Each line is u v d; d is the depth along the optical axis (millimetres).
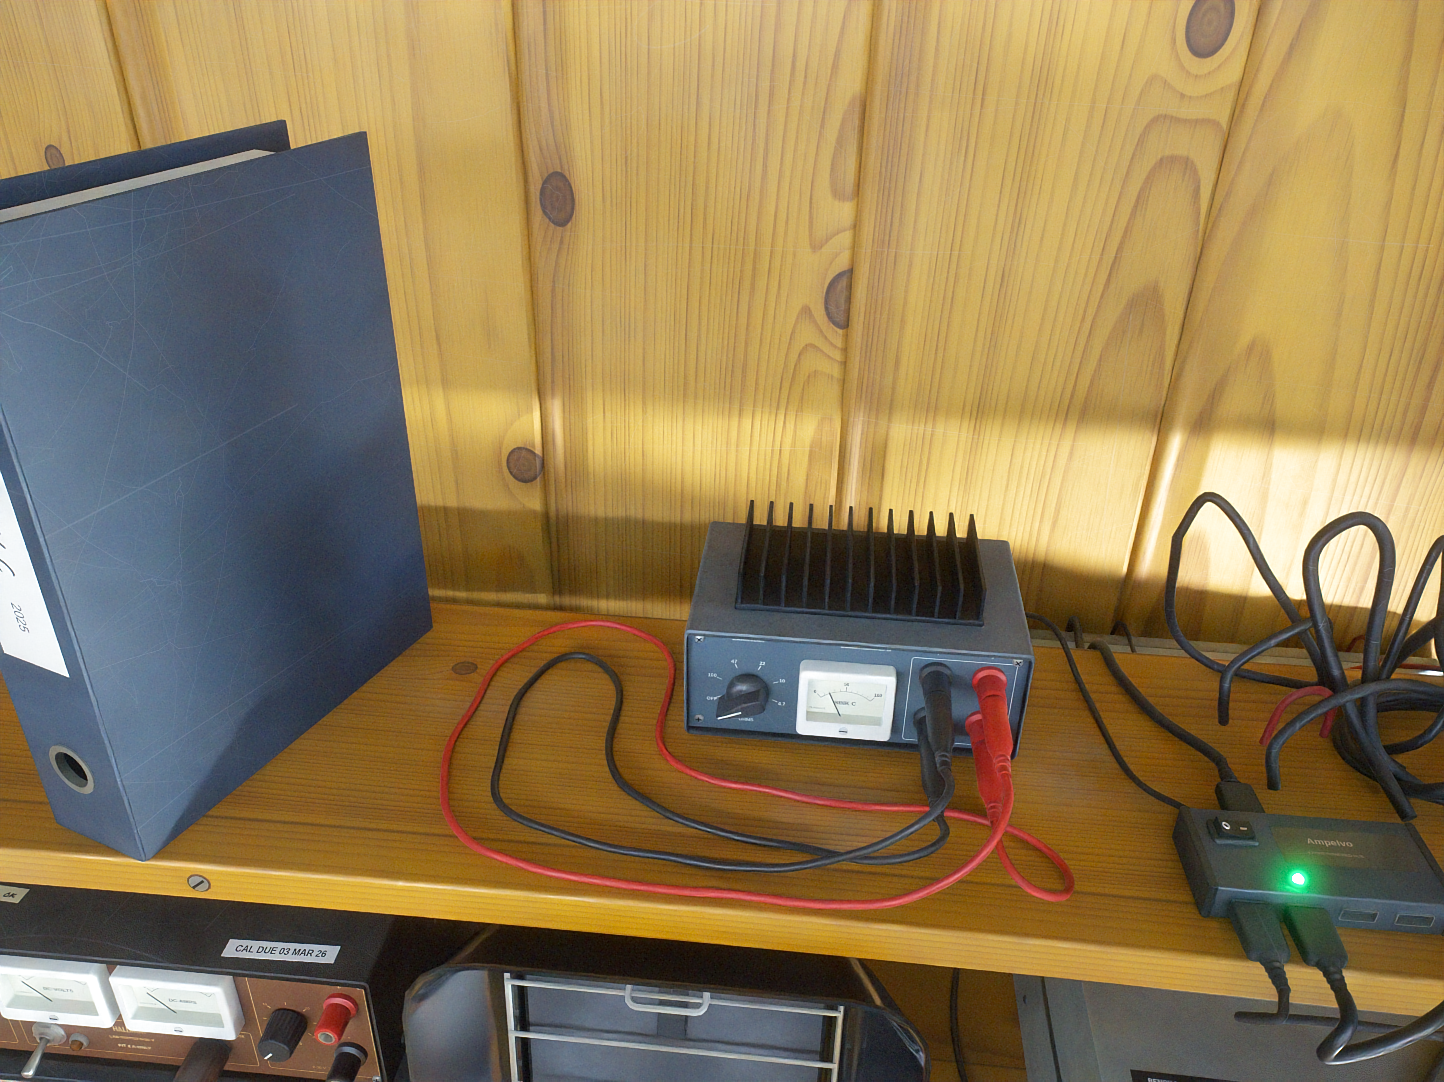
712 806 504
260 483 479
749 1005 493
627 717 555
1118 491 761
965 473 766
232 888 476
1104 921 454
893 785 517
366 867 471
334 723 548
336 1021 509
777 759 531
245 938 527
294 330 476
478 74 671
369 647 569
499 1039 524
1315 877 453
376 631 572
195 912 539
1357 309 687
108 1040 554
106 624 426
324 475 512
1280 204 662
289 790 508
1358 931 453
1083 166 663
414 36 664
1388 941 449
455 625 618
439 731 544
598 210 703
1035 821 500
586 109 675
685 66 657
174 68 687
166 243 412
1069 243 685
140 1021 530
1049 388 731
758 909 455
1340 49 621
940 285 705
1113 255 686
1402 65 622
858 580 538
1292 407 721
